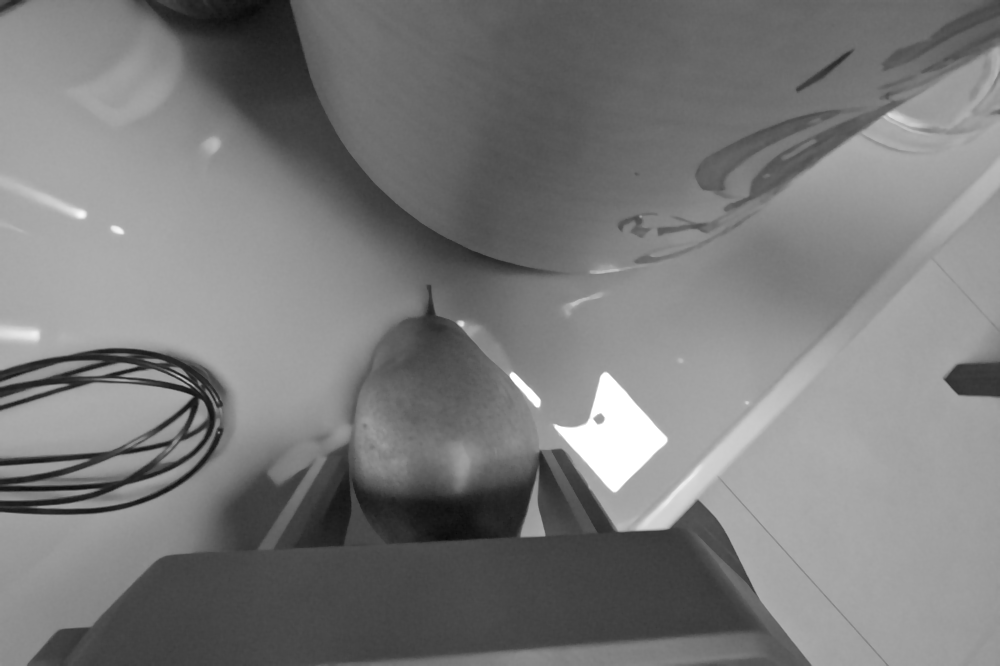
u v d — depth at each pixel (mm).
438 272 196
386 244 196
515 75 78
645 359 199
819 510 1097
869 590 1087
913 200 216
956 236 1193
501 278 198
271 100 198
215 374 186
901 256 213
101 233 188
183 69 197
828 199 213
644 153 91
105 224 188
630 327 200
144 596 68
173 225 190
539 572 74
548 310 198
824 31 56
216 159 194
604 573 74
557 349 197
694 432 197
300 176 196
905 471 1122
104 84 194
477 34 72
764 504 1089
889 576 1094
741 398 200
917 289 1171
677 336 201
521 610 67
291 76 200
